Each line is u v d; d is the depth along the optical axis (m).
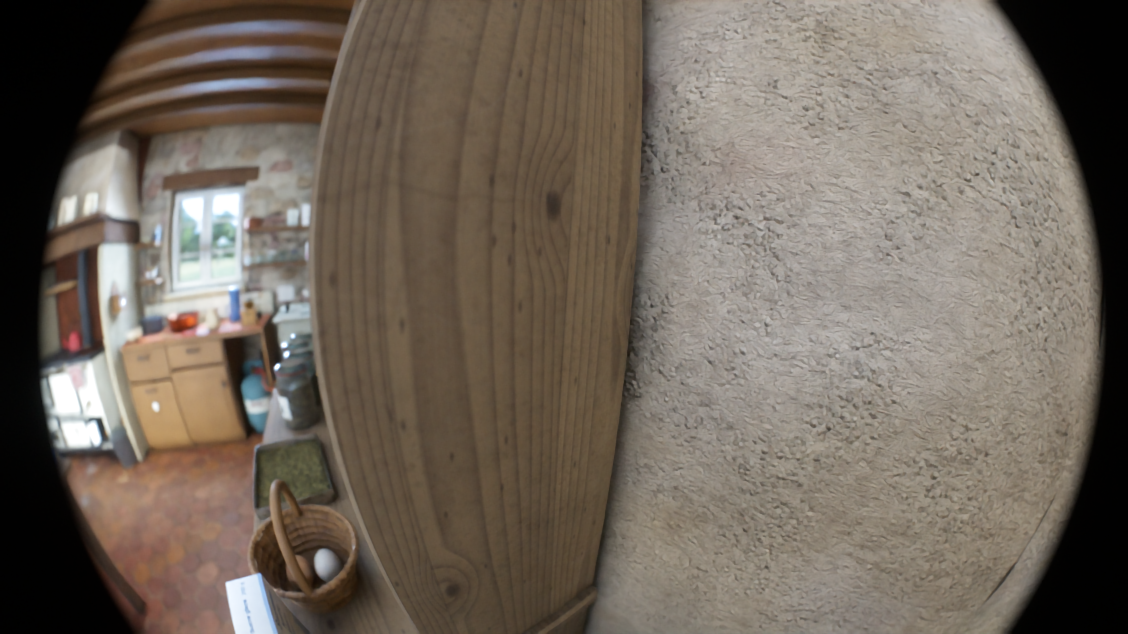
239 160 1.445
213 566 0.504
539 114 0.171
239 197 1.583
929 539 0.099
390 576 0.149
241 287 1.704
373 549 0.141
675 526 0.299
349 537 0.305
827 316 0.184
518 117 0.162
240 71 0.678
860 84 0.127
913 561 0.104
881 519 0.142
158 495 0.548
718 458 0.261
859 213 0.155
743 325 0.226
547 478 0.241
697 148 0.243
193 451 1.082
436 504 0.171
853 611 0.136
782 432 0.214
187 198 1.162
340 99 0.094
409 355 0.148
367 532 0.138
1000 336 0.073
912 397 0.132
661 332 0.283
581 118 0.195
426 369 0.156
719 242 0.235
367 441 0.136
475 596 0.206
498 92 0.149
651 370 0.304
